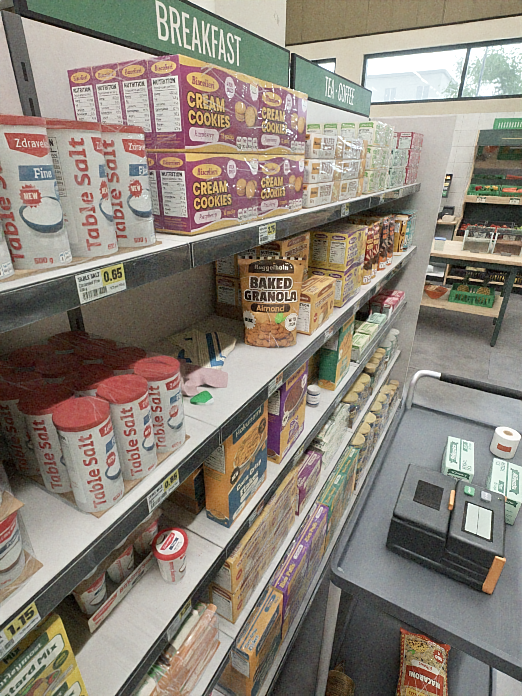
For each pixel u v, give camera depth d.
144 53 0.843
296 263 0.981
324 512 1.487
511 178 5.342
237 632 1.050
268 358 1.000
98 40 0.749
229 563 0.957
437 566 0.791
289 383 1.065
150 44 0.847
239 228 0.734
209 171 0.648
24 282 0.411
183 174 0.609
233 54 1.085
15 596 0.455
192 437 0.716
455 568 0.771
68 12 0.688
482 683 1.160
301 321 1.124
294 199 0.932
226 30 1.040
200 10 0.948
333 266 1.284
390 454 1.124
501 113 5.171
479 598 0.757
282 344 1.048
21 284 0.407
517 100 5.046
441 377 1.304
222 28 1.025
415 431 1.219
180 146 0.593
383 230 1.704
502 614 0.731
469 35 5.040
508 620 0.722
